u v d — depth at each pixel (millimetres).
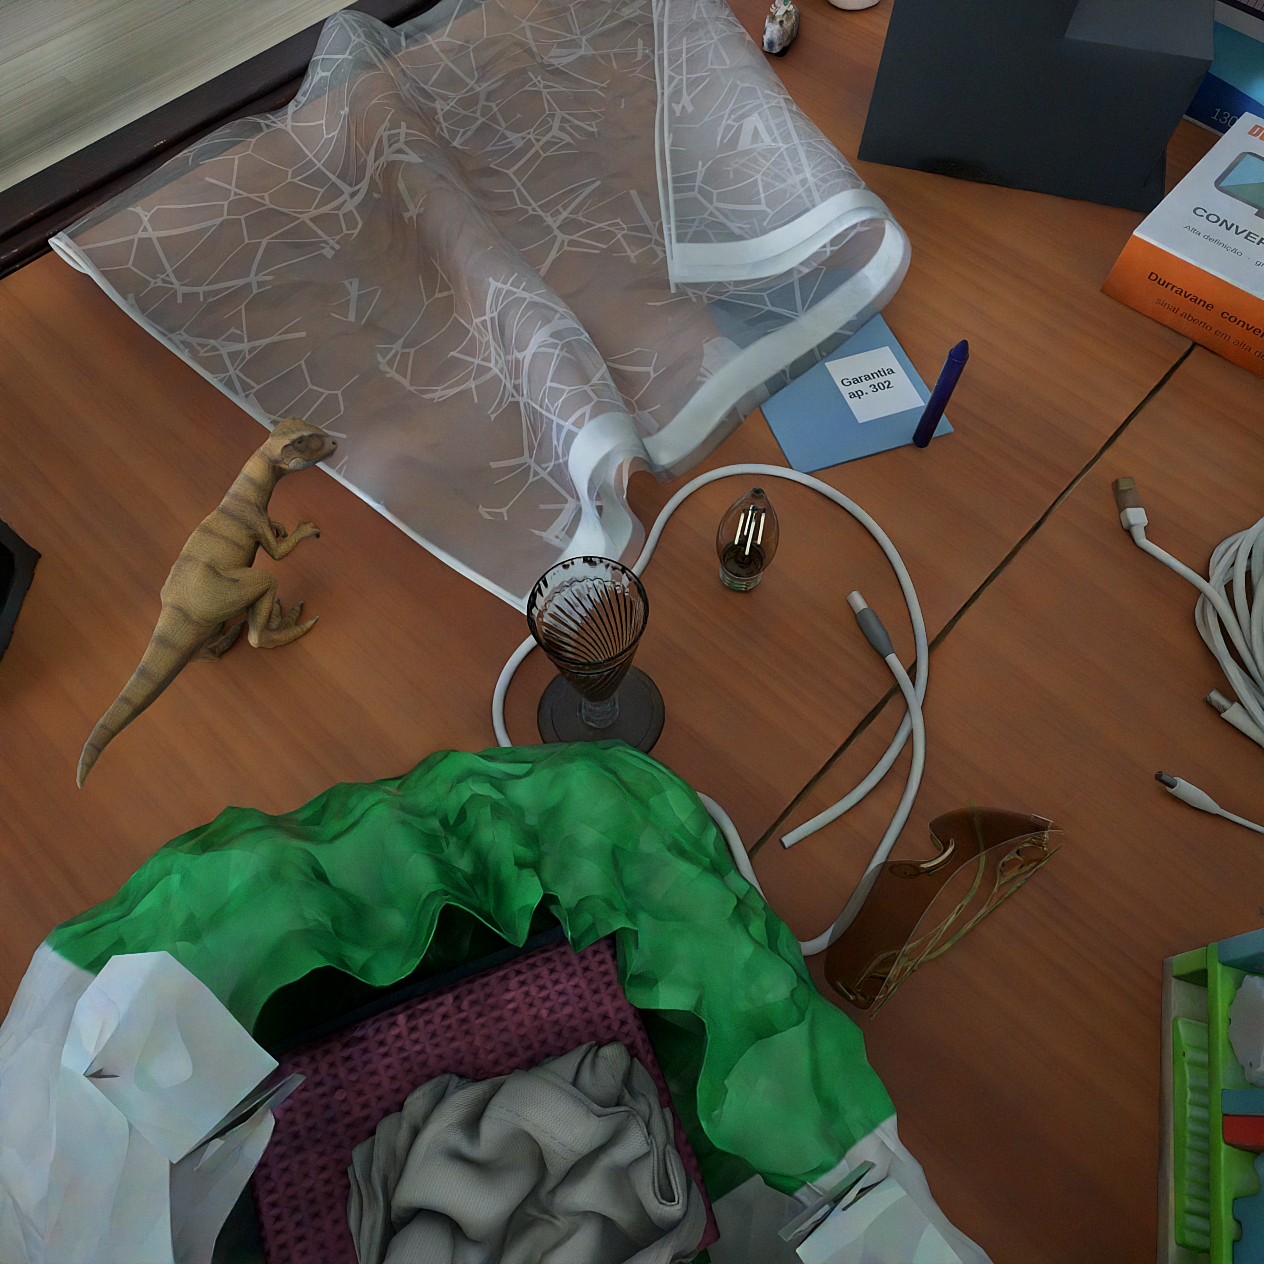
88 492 580
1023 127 669
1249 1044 373
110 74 1293
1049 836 480
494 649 530
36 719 510
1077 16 620
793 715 511
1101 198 699
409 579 551
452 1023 371
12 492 580
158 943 307
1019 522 570
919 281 667
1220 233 613
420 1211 322
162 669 446
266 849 324
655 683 520
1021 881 453
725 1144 303
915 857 475
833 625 537
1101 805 488
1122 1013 441
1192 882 469
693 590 548
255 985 274
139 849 477
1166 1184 402
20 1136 281
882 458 593
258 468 480
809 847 477
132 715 430
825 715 511
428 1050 367
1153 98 628
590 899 321
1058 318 650
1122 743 504
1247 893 467
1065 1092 425
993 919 461
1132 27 614
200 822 483
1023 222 695
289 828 350
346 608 542
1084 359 632
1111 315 651
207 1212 259
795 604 544
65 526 568
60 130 1236
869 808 487
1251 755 501
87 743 396
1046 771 496
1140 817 485
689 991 317
